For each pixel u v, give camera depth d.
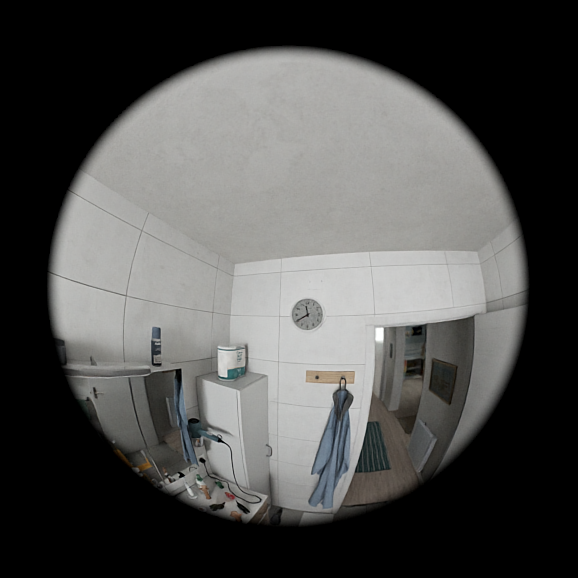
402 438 1.582
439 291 0.824
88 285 0.317
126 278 0.498
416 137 0.245
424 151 0.278
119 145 0.199
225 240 0.935
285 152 0.391
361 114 0.237
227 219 0.730
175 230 0.761
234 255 1.155
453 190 0.369
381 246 0.937
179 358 0.741
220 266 1.150
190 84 0.129
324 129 0.305
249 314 1.191
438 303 0.813
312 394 0.942
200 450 0.651
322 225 0.779
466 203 0.393
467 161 0.215
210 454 0.675
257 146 0.366
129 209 0.474
